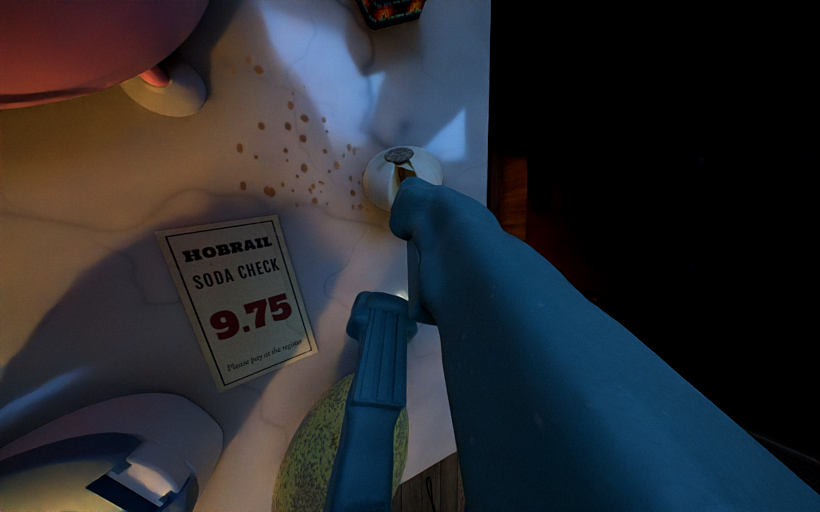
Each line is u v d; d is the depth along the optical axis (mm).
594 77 362
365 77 146
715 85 248
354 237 149
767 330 222
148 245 104
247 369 124
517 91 576
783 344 214
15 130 85
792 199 208
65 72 66
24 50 58
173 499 89
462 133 187
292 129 128
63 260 92
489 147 558
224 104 114
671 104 281
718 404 256
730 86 239
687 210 270
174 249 107
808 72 199
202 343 114
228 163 116
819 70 195
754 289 228
